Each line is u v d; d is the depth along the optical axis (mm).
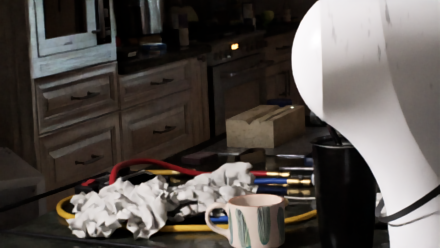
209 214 1568
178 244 1606
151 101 4650
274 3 6609
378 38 753
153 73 4664
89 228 1651
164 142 4809
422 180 768
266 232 1532
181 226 1673
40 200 2429
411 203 781
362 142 788
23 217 2419
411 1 764
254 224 1528
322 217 1472
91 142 4173
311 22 779
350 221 1453
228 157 2276
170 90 4840
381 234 1615
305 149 2315
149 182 1751
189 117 5045
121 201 1677
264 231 1531
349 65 758
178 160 2265
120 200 1676
